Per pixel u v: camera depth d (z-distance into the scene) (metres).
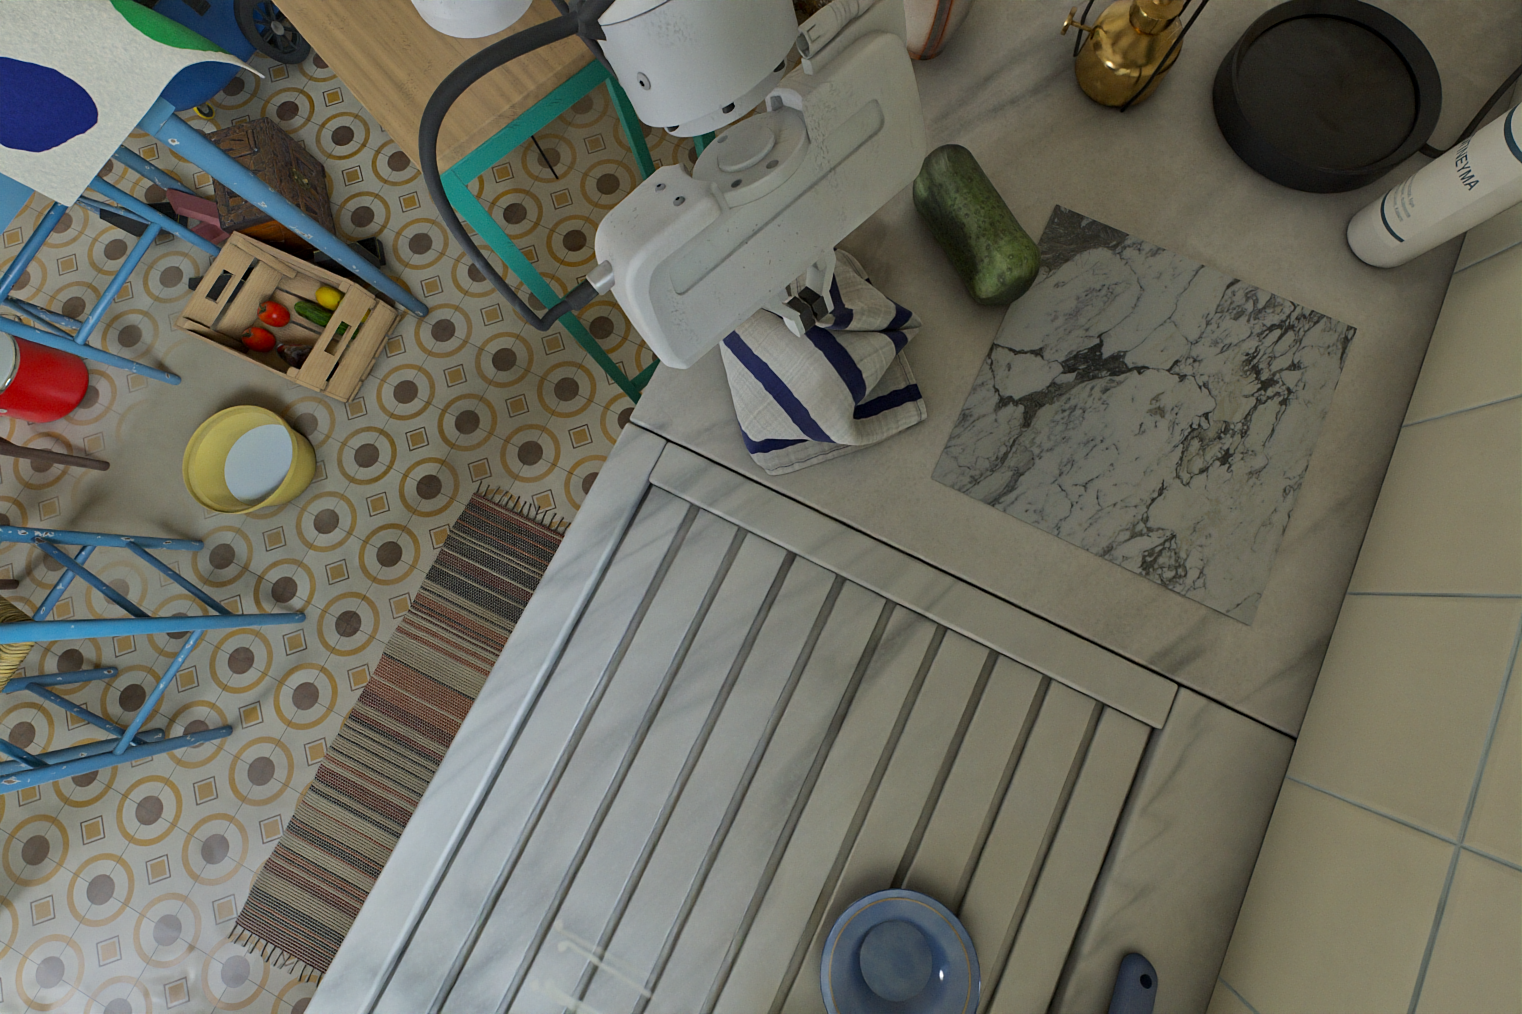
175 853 1.172
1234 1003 0.330
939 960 0.348
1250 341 0.409
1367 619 0.359
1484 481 0.330
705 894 0.365
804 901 0.363
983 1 0.459
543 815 0.374
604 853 0.369
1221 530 0.388
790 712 0.382
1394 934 0.275
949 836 0.368
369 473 1.294
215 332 1.252
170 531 1.278
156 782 1.194
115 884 1.164
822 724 0.380
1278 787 0.363
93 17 0.646
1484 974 0.241
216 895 1.158
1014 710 0.380
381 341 1.331
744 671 0.386
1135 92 0.425
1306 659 0.376
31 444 1.316
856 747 0.377
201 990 1.131
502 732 0.375
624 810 0.373
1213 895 0.354
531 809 0.375
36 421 1.301
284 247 1.318
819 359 0.348
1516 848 0.249
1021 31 0.454
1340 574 0.384
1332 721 0.350
